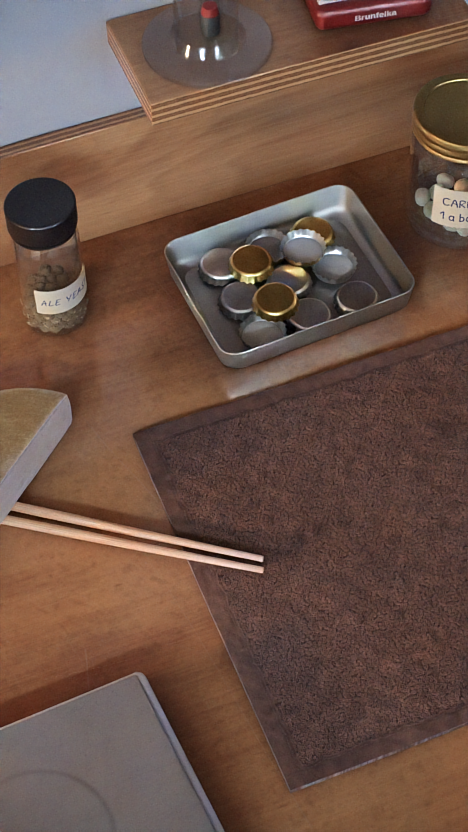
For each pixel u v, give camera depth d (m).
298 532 1.002
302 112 1.134
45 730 0.904
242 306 1.100
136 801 0.878
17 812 0.875
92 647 0.963
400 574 0.982
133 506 1.021
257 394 1.064
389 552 0.992
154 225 1.160
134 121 1.082
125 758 0.893
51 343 1.099
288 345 1.077
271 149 1.151
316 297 1.116
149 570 0.993
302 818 0.896
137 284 1.127
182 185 1.145
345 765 0.910
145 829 0.868
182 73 0.989
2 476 0.991
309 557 0.991
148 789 0.882
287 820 0.895
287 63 0.993
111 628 0.970
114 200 1.132
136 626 0.970
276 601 0.974
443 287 1.120
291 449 1.038
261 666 0.948
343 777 0.910
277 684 0.941
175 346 1.095
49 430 1.030
